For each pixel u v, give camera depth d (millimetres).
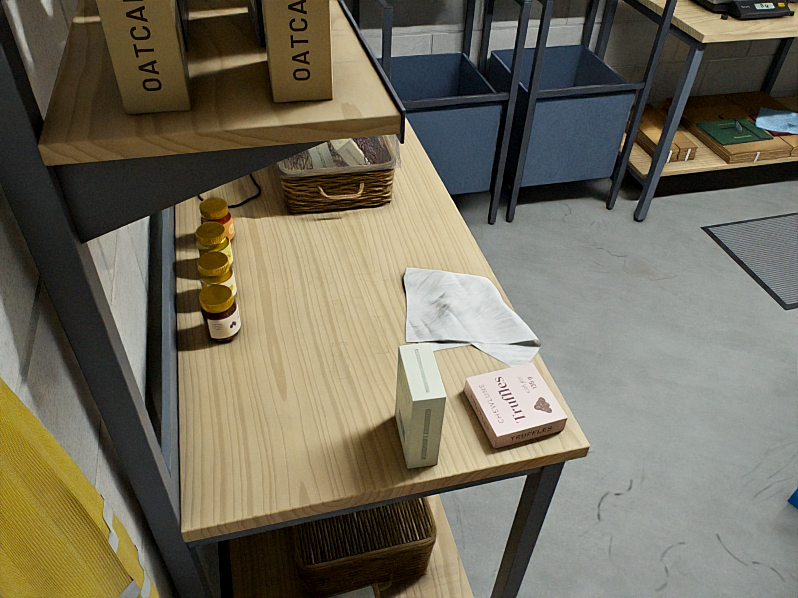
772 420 2293
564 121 2844
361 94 620
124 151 550
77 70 633
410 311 1306
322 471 1031
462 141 2778
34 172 552
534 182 3026
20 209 570
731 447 2200
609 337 2564
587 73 3190
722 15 2658
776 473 2132
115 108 579
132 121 563
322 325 1270
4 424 320
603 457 2150
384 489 1013
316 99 604
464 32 3040
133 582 499
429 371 967
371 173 1498
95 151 543
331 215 1541
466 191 2960
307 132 581
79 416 719
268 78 637
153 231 1512
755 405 2340
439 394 936
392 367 1198
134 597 512
